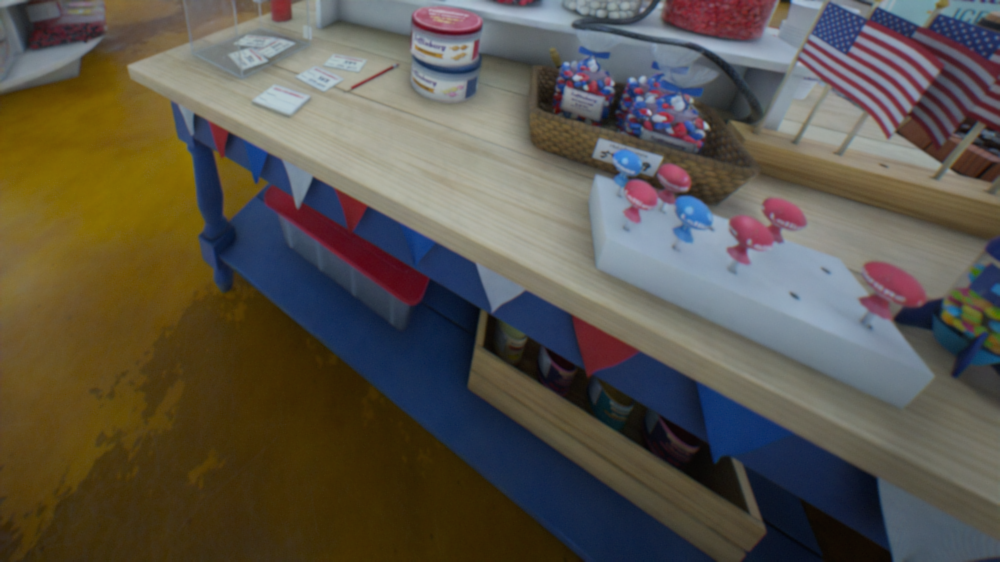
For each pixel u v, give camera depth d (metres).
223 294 0.954
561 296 0.319
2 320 0.882
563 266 0.331
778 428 0.290
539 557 0.580
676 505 0.491
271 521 0.607
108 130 1.609
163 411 0.733
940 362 0.267
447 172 0.443
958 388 0.252
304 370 0.804
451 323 0.747
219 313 0.910
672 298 0.301
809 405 0.242
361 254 0.711
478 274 0.428
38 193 1.260
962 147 0.374
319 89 0.629
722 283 0.280
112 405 0.740
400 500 0.632
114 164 1.406
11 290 0.949
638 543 0.493
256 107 0.572
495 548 0.587
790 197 0.419
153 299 0.937
